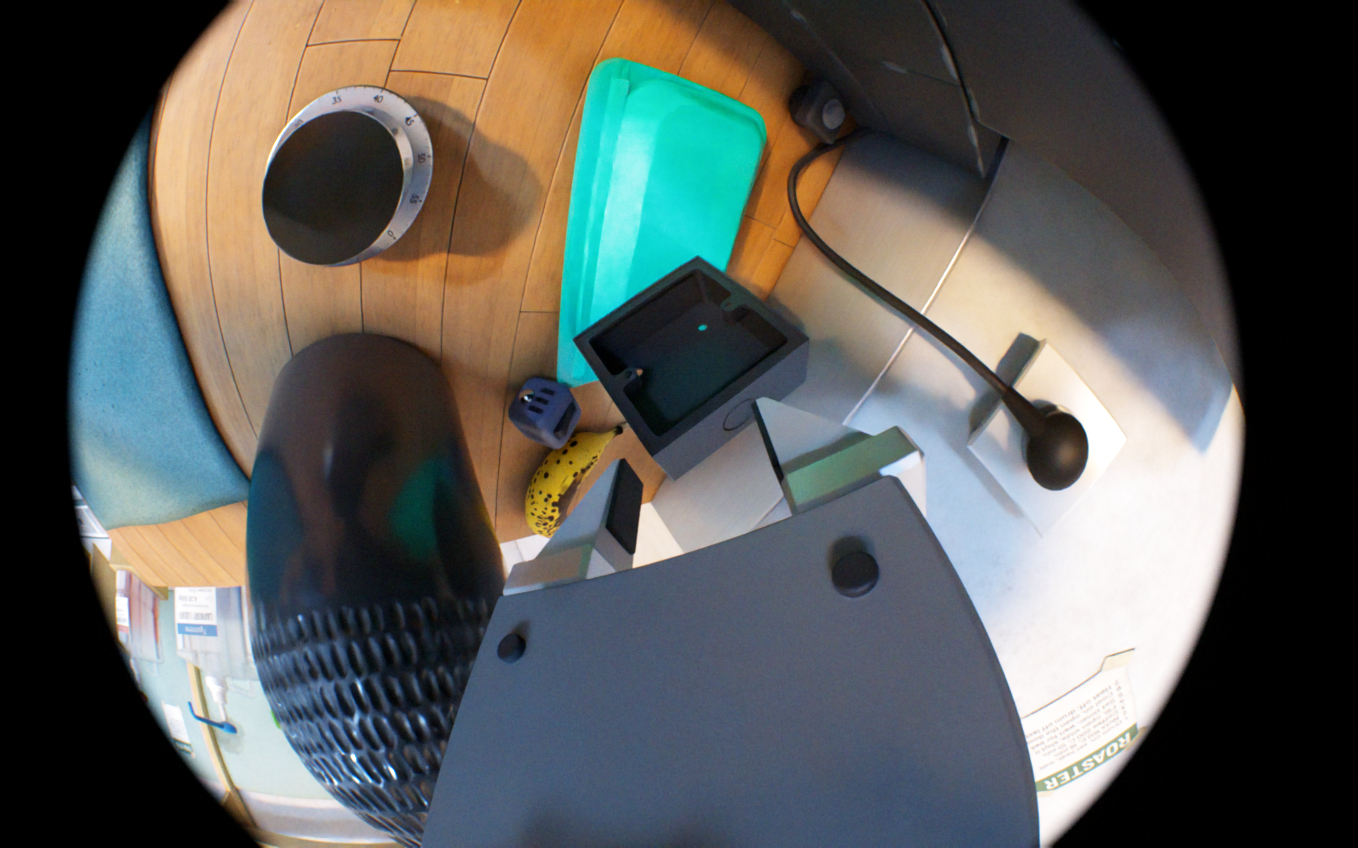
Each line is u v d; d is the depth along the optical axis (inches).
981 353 6.97
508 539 13.78
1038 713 3.70
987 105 2.57
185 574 3.78
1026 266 5.45
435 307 6.26
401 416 4.82
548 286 7.44
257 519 2.61
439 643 2.91
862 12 2.39
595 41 4.06
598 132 5.17
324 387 4.19
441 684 2.60
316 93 2.19
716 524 14.84
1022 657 5.13
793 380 6.69
